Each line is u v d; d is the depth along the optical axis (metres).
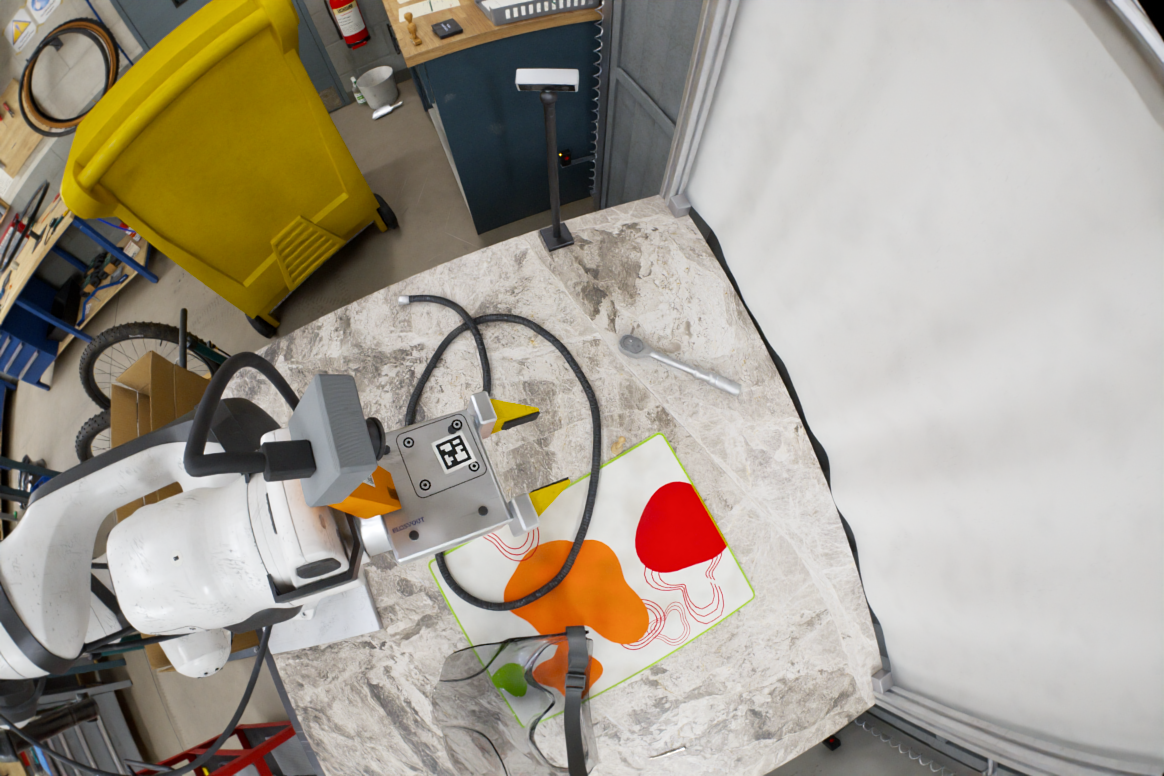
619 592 0.717
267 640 0.283
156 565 0.152
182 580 0.158
